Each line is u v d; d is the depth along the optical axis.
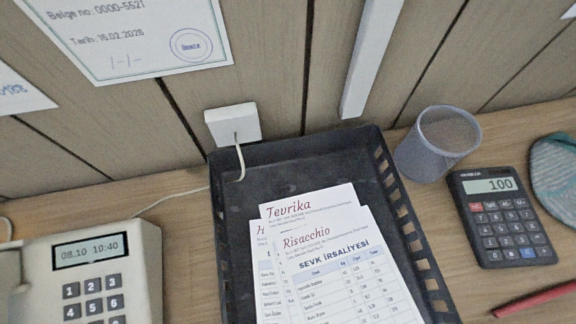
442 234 0.399
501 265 0.367
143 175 0.458
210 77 0.299
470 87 0.413
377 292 0.362
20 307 0.321
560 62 0.402
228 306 0.368
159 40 0.245
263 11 0.243
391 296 0.360
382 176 0.418
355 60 0.300
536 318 0.351
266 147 0.404
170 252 0.399
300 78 0.327
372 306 0.355
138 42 0.243
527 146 0.457
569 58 0.398
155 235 0.380
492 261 0.369
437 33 0.305
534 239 0.377
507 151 0.454
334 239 0.394
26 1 0.200
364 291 0.363
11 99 0.272
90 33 0.228
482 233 0.381
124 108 0.315
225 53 0.271
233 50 0.273
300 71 0.317
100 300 0.321
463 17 0.292
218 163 0.417
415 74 0.361
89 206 0.433
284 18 0.253
